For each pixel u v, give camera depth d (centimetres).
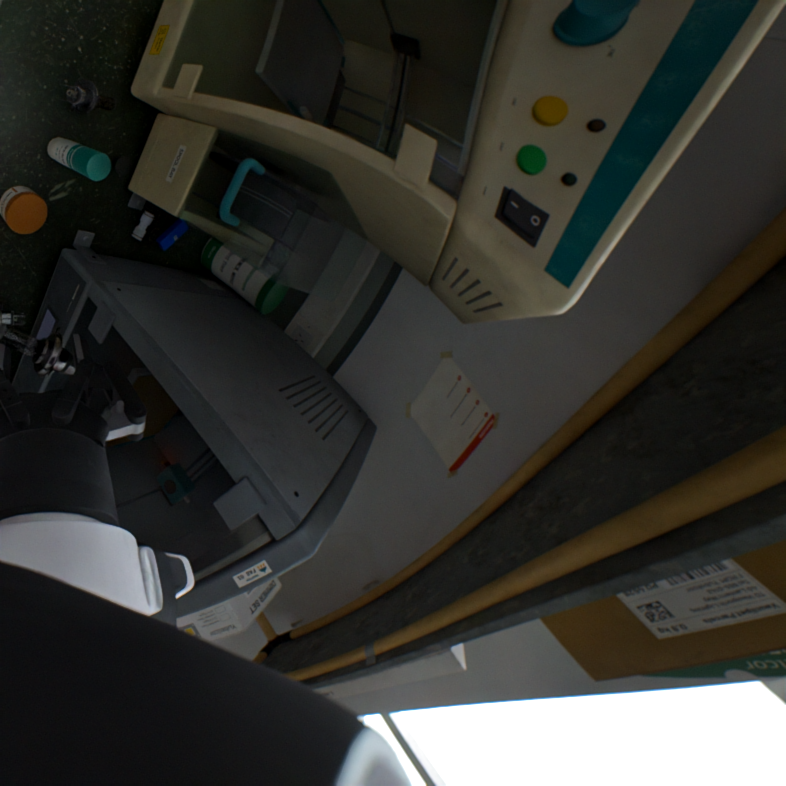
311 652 25.8
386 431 40.0
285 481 19.9
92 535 11.0
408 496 30.4
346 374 50.8
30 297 52.0
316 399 33.6
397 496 33.1
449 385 27.0
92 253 47.7
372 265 45.1
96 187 44.1
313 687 15.0
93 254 47.4
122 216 48.8
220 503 21.9
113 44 31.8
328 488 20.2
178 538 56.2
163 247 54.4
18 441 15.8
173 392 28.3
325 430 27.9
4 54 29.2
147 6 29.1
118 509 59.6
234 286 55.3
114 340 49.5
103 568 9.9
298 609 44.1
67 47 30.7
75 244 48.5
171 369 28.7
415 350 36.1
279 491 18.9
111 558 10.4
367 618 20.8
